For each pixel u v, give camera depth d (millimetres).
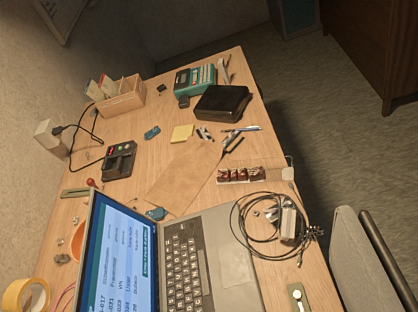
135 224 727
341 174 1574
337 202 1481
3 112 940
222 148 904
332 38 2387
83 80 1515
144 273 666
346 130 1749
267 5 2814
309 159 1704
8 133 936
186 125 1060
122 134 1172
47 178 1050
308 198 1548
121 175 991
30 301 803
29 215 921
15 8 1146
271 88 2228
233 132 932
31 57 1159
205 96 1069
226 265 674
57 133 1066
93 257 576
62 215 985
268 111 2076
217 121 1027
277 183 791
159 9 2743
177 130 1058
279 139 1877
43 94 1166
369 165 1553
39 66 1192
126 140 1138
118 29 2288
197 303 639
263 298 618
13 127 963
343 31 1927
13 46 1074
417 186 1396
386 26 1363
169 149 1022
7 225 832
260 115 983
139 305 608
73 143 1240
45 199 1009
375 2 1400
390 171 1492
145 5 2705
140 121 1189
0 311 734
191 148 981
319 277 609
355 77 2011
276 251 674
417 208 1332
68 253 870
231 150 920
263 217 740
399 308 405
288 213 671
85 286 530
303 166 1687
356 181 1520
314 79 2136
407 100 1742
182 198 863
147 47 2990
